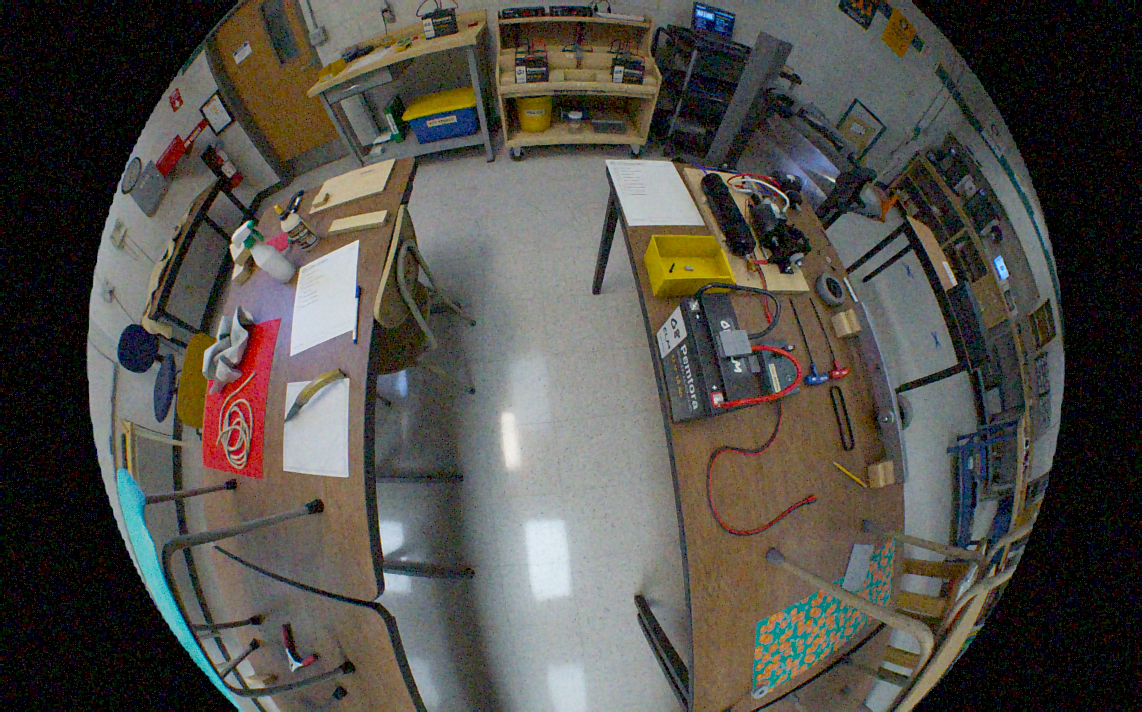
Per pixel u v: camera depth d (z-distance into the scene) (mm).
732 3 897
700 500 469
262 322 531
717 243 587
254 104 881
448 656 837
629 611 969
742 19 1003
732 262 620
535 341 1339
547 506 1112
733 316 402
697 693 325
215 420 430
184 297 948
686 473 485
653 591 1002
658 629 717
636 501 1133
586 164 1772
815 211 1032
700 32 1114
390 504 1061
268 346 512
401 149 1534
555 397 1261
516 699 775
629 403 1268
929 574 661
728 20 1000
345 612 346
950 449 1169
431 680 769
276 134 1269
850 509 457
